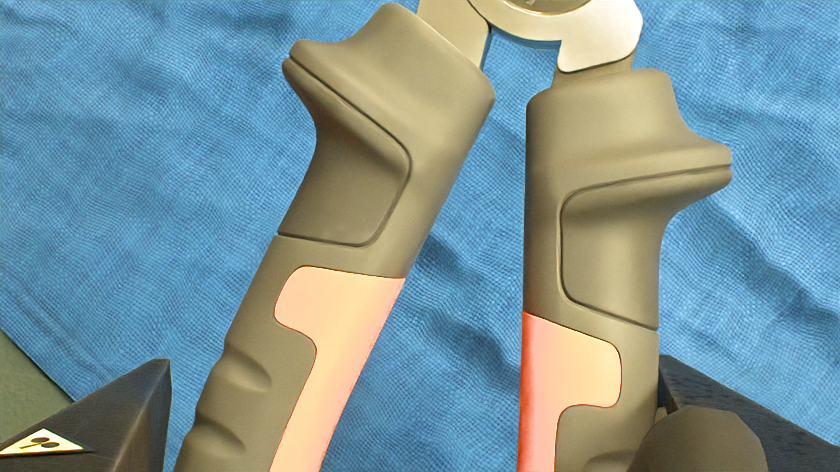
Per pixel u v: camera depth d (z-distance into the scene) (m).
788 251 0.318
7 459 0.217
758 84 0.323
